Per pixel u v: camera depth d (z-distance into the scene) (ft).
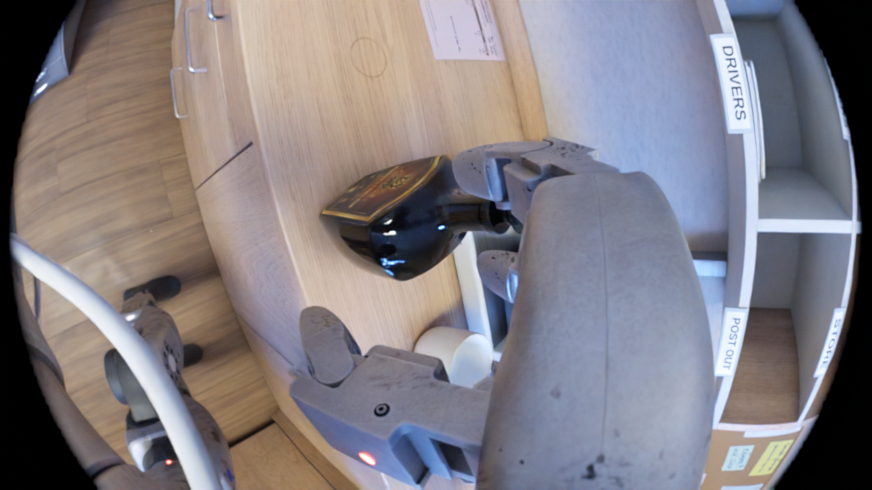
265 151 1.025
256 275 1.852
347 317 1.257
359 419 0.220
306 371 1.786
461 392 0.224
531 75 1.981
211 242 2.853
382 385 0.247
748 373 1.030
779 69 0.974
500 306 1.714
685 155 1.589
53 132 1.768
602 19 1.637
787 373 0.867
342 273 1.243
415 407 0.221
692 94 1.450
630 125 1.762
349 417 0.224
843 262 0.489
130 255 2.595
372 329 1.339
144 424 1.001
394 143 1.410
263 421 3.564
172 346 1.361
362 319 1.305
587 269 0.172
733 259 1.122
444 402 0.219
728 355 0.839
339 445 0.268
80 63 1.877
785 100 1.012
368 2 1.280
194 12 1.593
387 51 1.367
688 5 1.261
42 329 1.616
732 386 1.020
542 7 1.848
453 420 0.203
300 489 2.476
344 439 0.247
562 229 0.205
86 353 2.096
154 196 2.783
